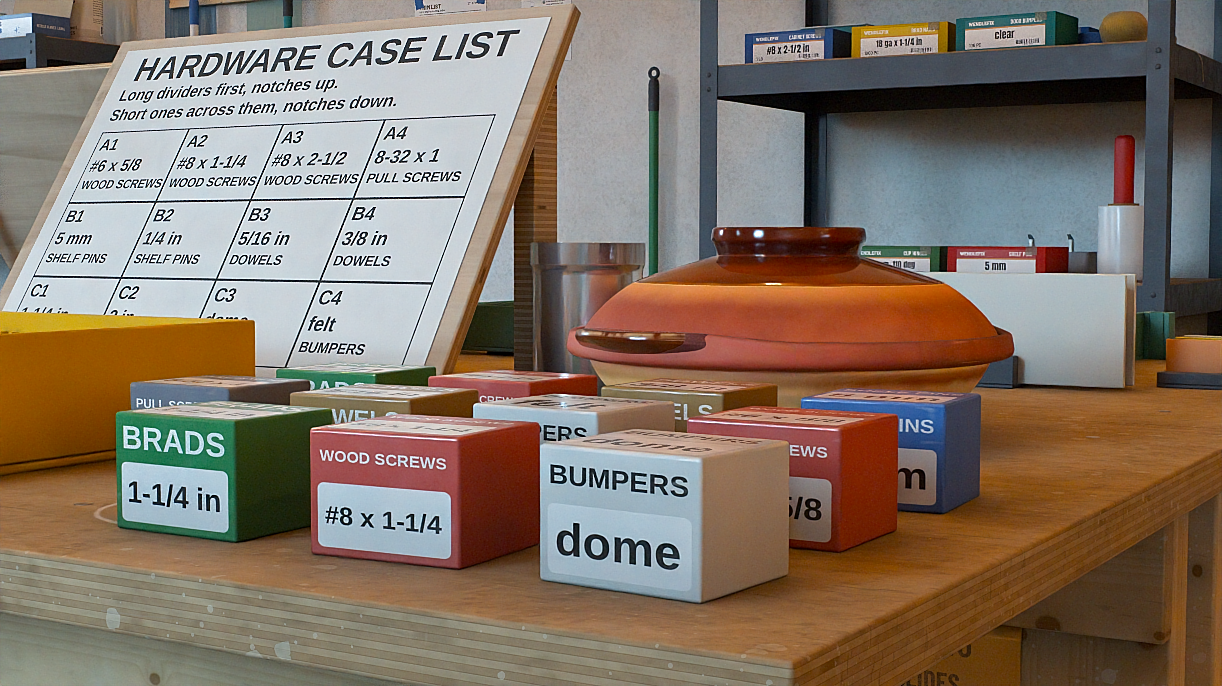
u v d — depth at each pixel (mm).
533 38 1175
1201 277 3209
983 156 3419
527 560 596
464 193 1129
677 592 529
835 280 895
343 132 1218
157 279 1230
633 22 3827
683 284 914
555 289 1133
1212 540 1063
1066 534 669
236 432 627
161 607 577
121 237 1275
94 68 1572
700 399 750
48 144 1668
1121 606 958
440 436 579
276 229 1198
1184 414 1101
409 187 1157
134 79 1371
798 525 618
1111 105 3280
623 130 3856
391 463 588
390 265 1127
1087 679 990
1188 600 1072
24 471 817
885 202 3534
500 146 1136
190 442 638
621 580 541
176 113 1322
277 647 550
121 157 1326
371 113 1214
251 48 1320
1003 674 2997
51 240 1313
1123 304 1256
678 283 918
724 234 952
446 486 578
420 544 584
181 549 616
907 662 525
